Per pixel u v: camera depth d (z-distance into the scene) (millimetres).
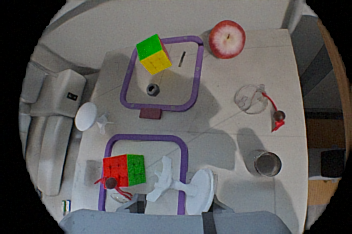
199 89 304
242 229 111
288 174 218
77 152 481
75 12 352
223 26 243
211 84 300
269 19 342
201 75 312
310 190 652
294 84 253
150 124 314
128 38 463
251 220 121
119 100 357
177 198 257
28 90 440
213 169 254
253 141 248
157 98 327
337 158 434
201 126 281
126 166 240
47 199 472
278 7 303
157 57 303
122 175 238
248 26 375
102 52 541
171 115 305
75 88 498
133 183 242
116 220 113
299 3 247
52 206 456
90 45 501
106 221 110
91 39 470
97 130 351
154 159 289
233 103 276
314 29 332
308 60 461
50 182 410
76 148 488
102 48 517
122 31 433
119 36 455
